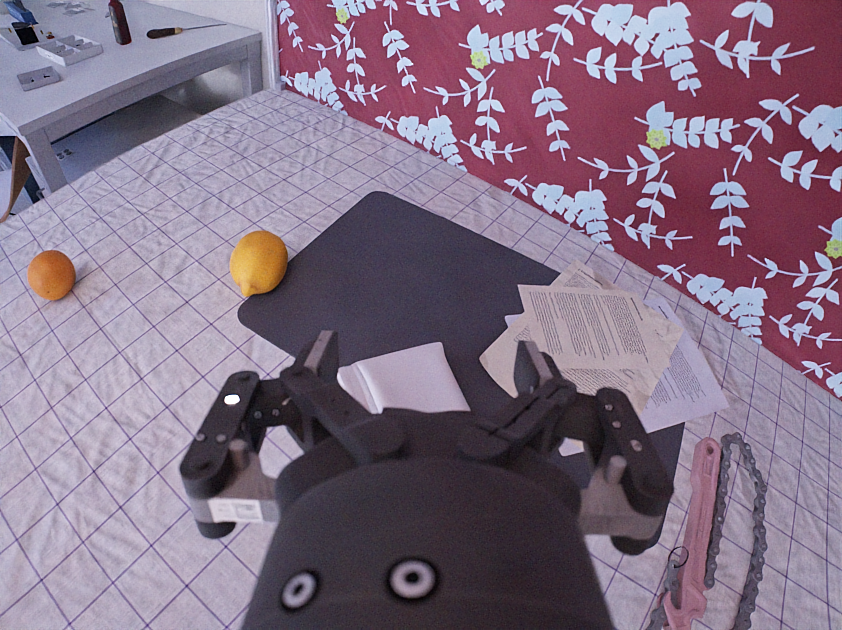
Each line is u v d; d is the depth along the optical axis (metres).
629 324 0.626
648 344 0.607
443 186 0.790
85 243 0.607
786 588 0.396
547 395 0.151
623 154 0.623
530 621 0.052
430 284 0.630
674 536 0.436
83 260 0.585
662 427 0.523
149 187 0.706
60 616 0.311
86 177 0.711
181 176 0.733
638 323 0.630
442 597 0.054
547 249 0.715
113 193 0.688
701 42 0.456
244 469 0.120
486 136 0.754
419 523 0.066
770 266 0.565
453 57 0.692
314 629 0.051
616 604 0.386
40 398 0.442
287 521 0.081
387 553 0.061
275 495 0.109
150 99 1.419
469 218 0.740
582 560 0.071
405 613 0.051
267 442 0.460
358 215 0.707
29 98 0.853
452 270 0.653
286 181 0.749
